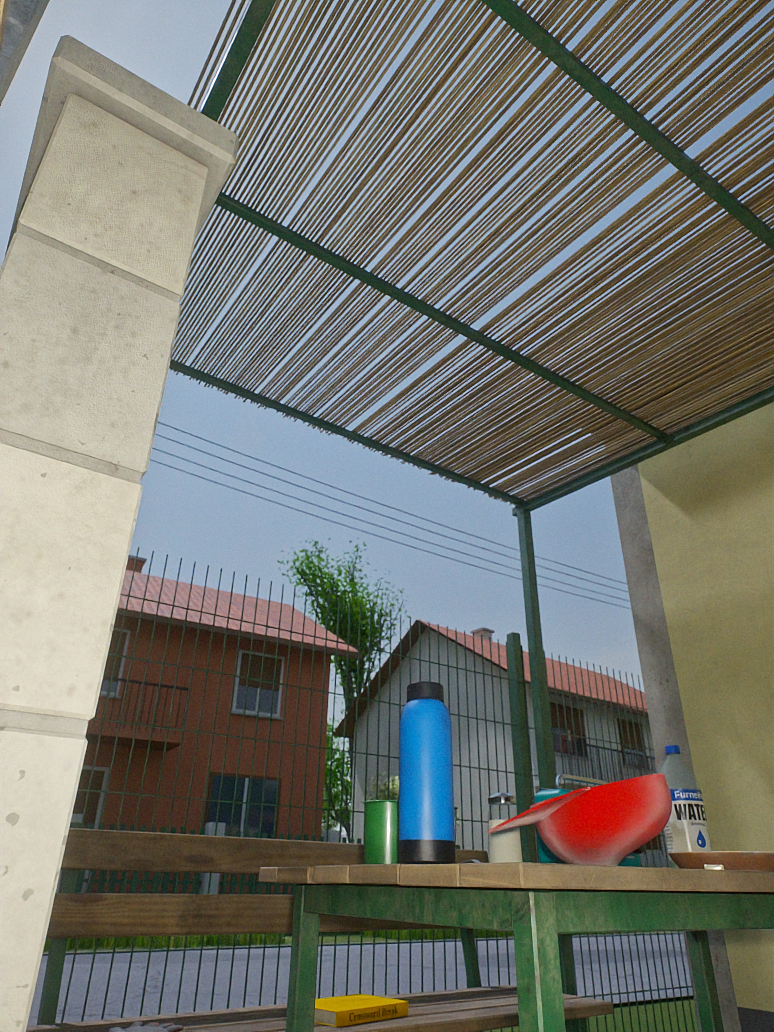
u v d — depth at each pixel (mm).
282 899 1890
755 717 2315
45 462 521
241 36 1394
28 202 601
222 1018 1560
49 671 467
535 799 1413
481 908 753
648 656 2727
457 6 1379
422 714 968
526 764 2967
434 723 962
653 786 903
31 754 443
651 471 2971
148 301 633
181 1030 1402
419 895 851
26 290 566
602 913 738
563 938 2474
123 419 572
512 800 1280
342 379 2544
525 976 675
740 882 799
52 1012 1488
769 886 822
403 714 989
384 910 905
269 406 2682
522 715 3063
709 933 2245
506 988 2095
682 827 1518
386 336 2307
